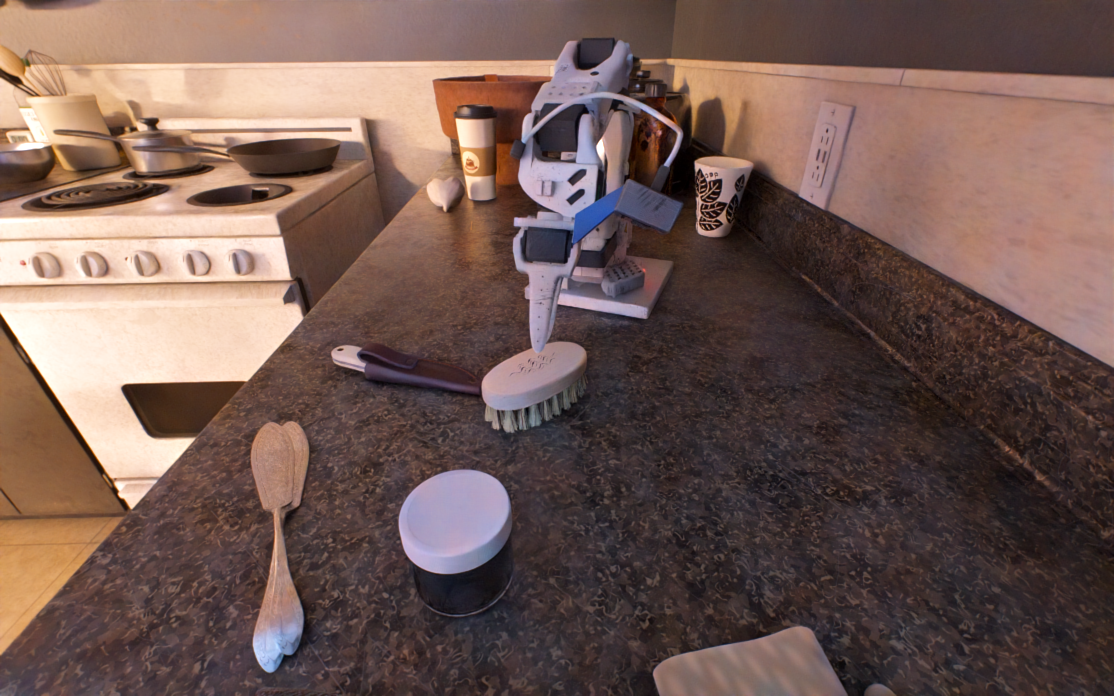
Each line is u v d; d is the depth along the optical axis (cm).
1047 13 34.2
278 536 28.2
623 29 130.7
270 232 92.3
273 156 112.7
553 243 35.9
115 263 93.9
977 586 27.0
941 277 42.5
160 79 133.7
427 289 61.5
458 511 24.9
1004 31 37.4
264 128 134.4
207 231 91.9
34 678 23.3
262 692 18.6
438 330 52.4
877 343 48.9
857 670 23.3
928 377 42.9
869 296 50.5
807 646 21.2
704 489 33.1
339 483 33.8
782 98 71.1
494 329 52.5
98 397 110.1
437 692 22.7
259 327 102.1
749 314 55.1
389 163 146.5
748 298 58.6
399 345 49.7
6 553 134.9
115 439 116.4
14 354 107.0
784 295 59.3
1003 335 36.2
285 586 25.6
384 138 142.9
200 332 102.3
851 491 32.8
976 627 25.0
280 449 35.4
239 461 35.7
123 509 132.5
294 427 37.5
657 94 73.0
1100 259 30.7
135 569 28.2
